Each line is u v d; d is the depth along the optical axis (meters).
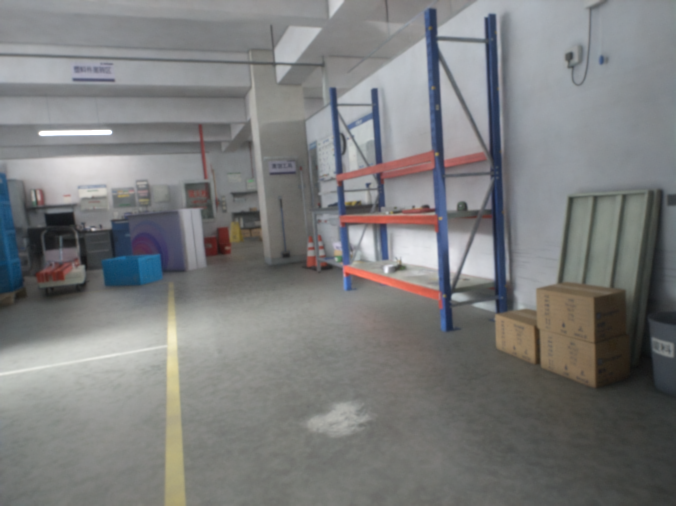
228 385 2.296
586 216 2.381
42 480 1.566
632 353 2.121
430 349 2.598
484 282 3.095
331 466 1.513
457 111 3.448
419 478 1.411
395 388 2.099
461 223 3.558
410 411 1.860
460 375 2.190
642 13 2.083
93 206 9.013
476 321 3.093
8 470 1.649
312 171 6.951
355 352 2.649
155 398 2.204
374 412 1.876
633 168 2.205
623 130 2.231
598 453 1.468
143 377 2.510
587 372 1.962
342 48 6.966
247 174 14.364
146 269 6.195
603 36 2.274
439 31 3.548
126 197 9.205
